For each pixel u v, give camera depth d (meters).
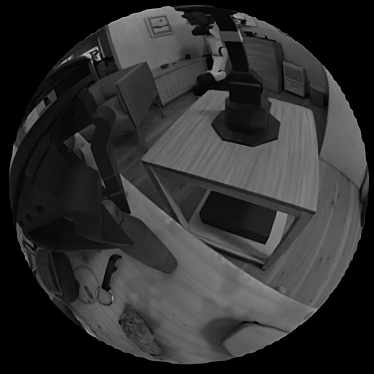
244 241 0.771
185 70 1.961
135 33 1.423
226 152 0.447
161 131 1.730
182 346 0.125
